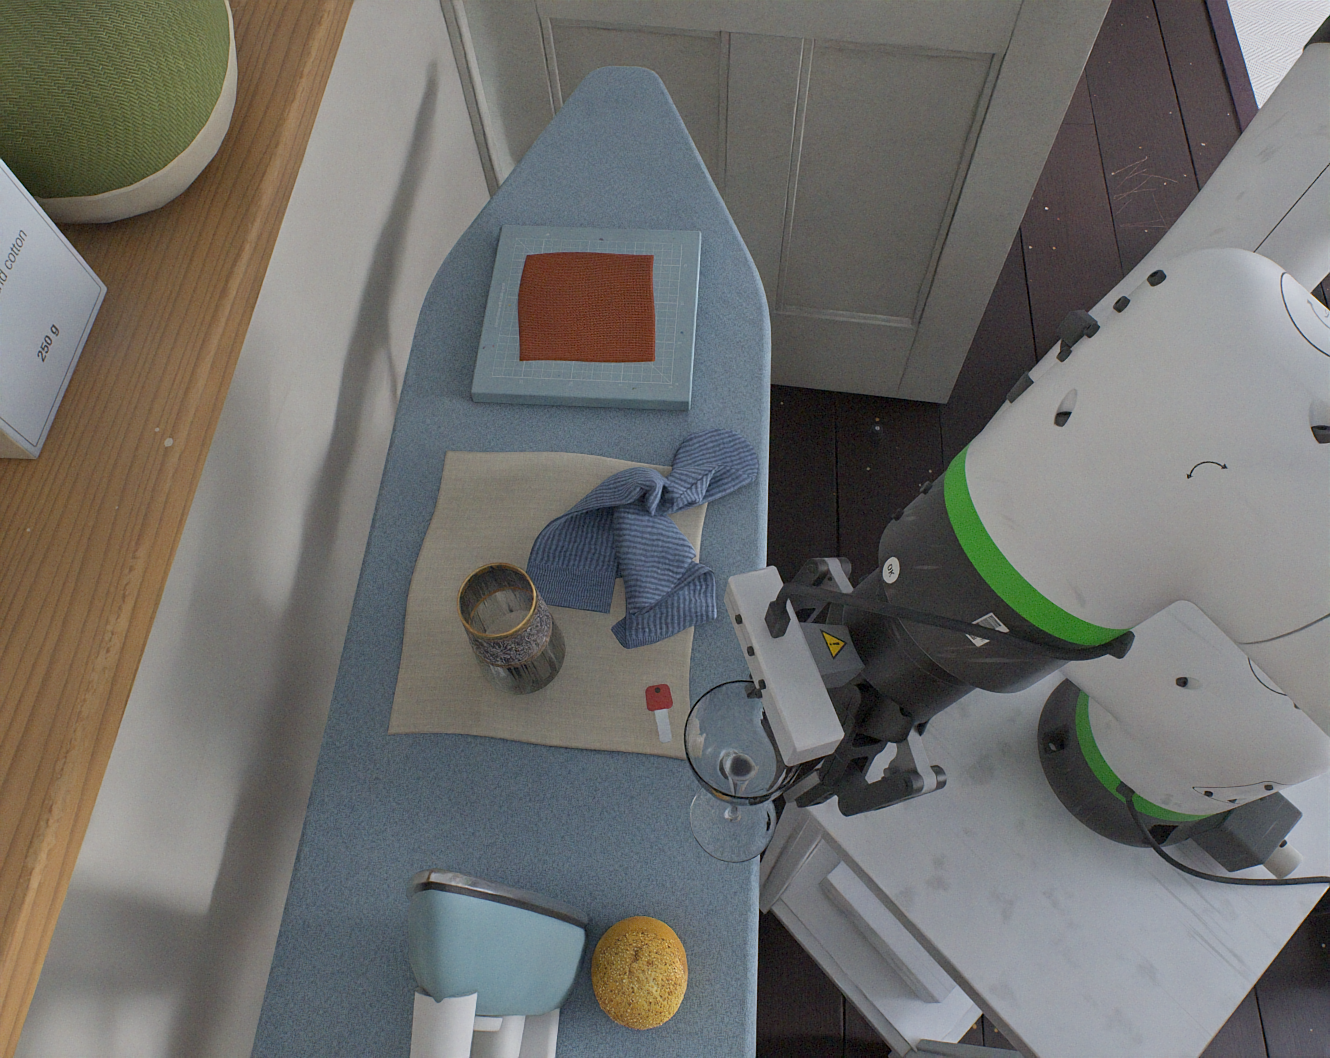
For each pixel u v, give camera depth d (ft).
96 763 1.181
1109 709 2.238
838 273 5.653
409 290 3.938
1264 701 1.991
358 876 2.569
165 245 1.495
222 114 1.501
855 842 2.651
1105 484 1.158
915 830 2.662
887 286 5.688
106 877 2.121
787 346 6.271
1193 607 2.065
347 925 2.515
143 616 1.263
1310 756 1.976
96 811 2.076
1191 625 2.056
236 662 2.654
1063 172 7.532
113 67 1.369
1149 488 1.127
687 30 4.366
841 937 4.668
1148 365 1.107
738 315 3.378
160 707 2.299
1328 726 1.161
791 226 5.352
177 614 2.353
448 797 2.657
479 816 2.632
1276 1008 4.925
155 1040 2.342
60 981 1.984
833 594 1.360
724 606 2.891
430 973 1.743
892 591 1.444
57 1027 1.982
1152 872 2.601
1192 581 1.174
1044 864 2.616
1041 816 2.672
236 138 1.597
